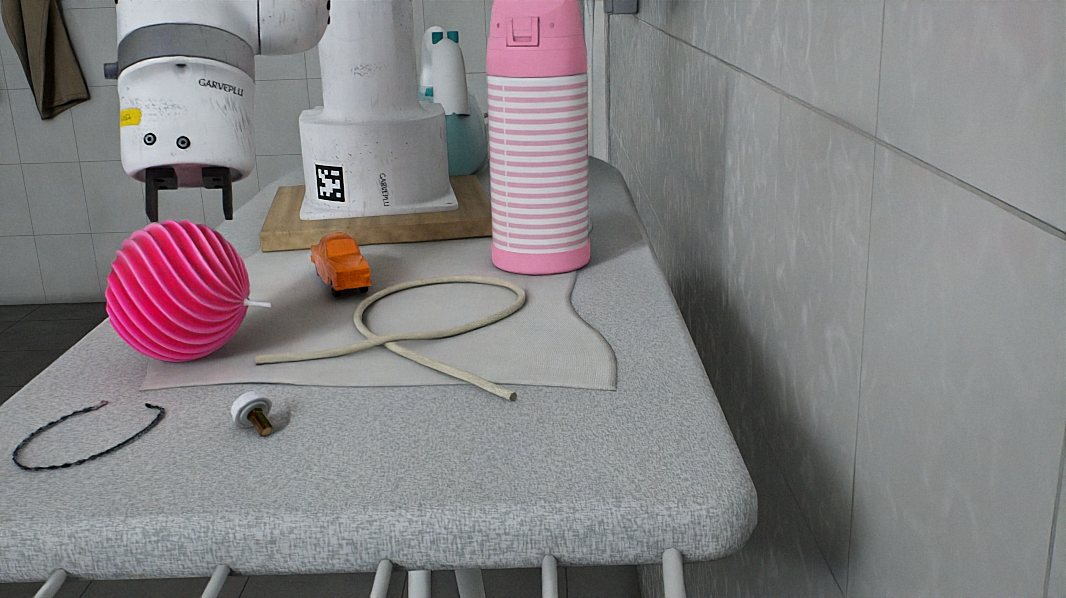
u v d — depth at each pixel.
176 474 0.467
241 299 0.587
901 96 0.460
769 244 0.738
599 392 0.539
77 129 3.570
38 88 3.425
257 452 0.485
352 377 0.568
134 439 0.502
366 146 0.848
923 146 0.436
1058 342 0.327
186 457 0.483
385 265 0.783
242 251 0.840
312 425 0.512
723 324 0.939
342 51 0.849
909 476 0.466
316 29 0.643
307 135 0.869
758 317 0.784
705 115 1.002
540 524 0.427
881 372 0.500
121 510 0.437
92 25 3.466
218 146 0.596
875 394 0.510
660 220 1.410
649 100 1.500
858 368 0.537
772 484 0.754
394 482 0.452
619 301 0.682
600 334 0.619
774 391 0.737
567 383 0.549
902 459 0.474
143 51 0.589
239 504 0.438
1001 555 0.373
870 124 0.505
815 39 0.599
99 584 1.998
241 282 0.587
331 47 0.853
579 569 1.990
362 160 0.851
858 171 0.526
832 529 0.596
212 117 0.598
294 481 0.456
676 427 0.495
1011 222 0.357
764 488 0.782
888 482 0.495
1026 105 0.343
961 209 0.399
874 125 0.499
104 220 3.665
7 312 3.674
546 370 0.568
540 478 0.451
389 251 0.822
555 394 0.538
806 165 0.628
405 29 0.862
